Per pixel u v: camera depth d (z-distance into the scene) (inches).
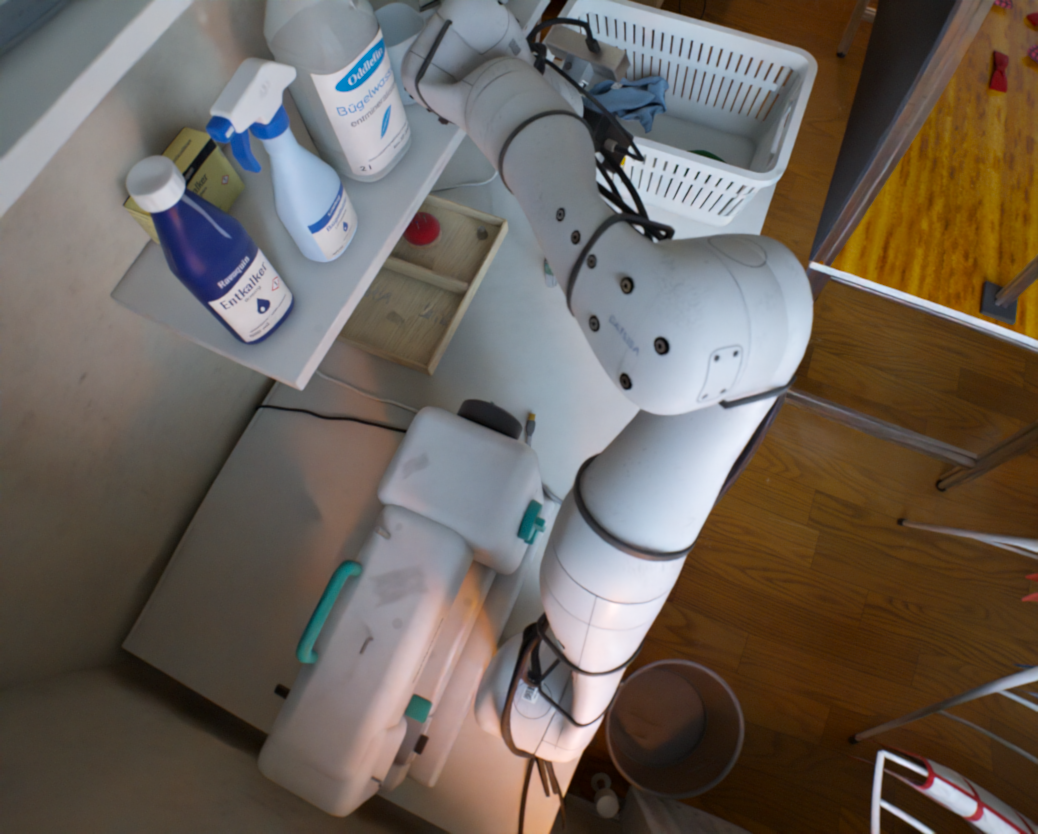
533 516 29.16
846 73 95.71
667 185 44.26
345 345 42.46
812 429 70.37
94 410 28.70
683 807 47.33
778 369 14.14
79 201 24.70
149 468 33.65
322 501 37.75
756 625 61.15
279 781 21.99
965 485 67.26
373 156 29.18
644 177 44.48
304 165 24.68
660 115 51.81
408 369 41.68
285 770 22.03
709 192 43.04
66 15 13.98
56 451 26.97
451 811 30.14
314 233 26.56
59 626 30.27
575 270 14.84
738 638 60.60
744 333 13.00
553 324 43.22
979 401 71.75
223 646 33.67
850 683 58.27
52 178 23.10
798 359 14.52
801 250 81.15
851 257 44.46
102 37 13.56
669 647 60.28
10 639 28.25
